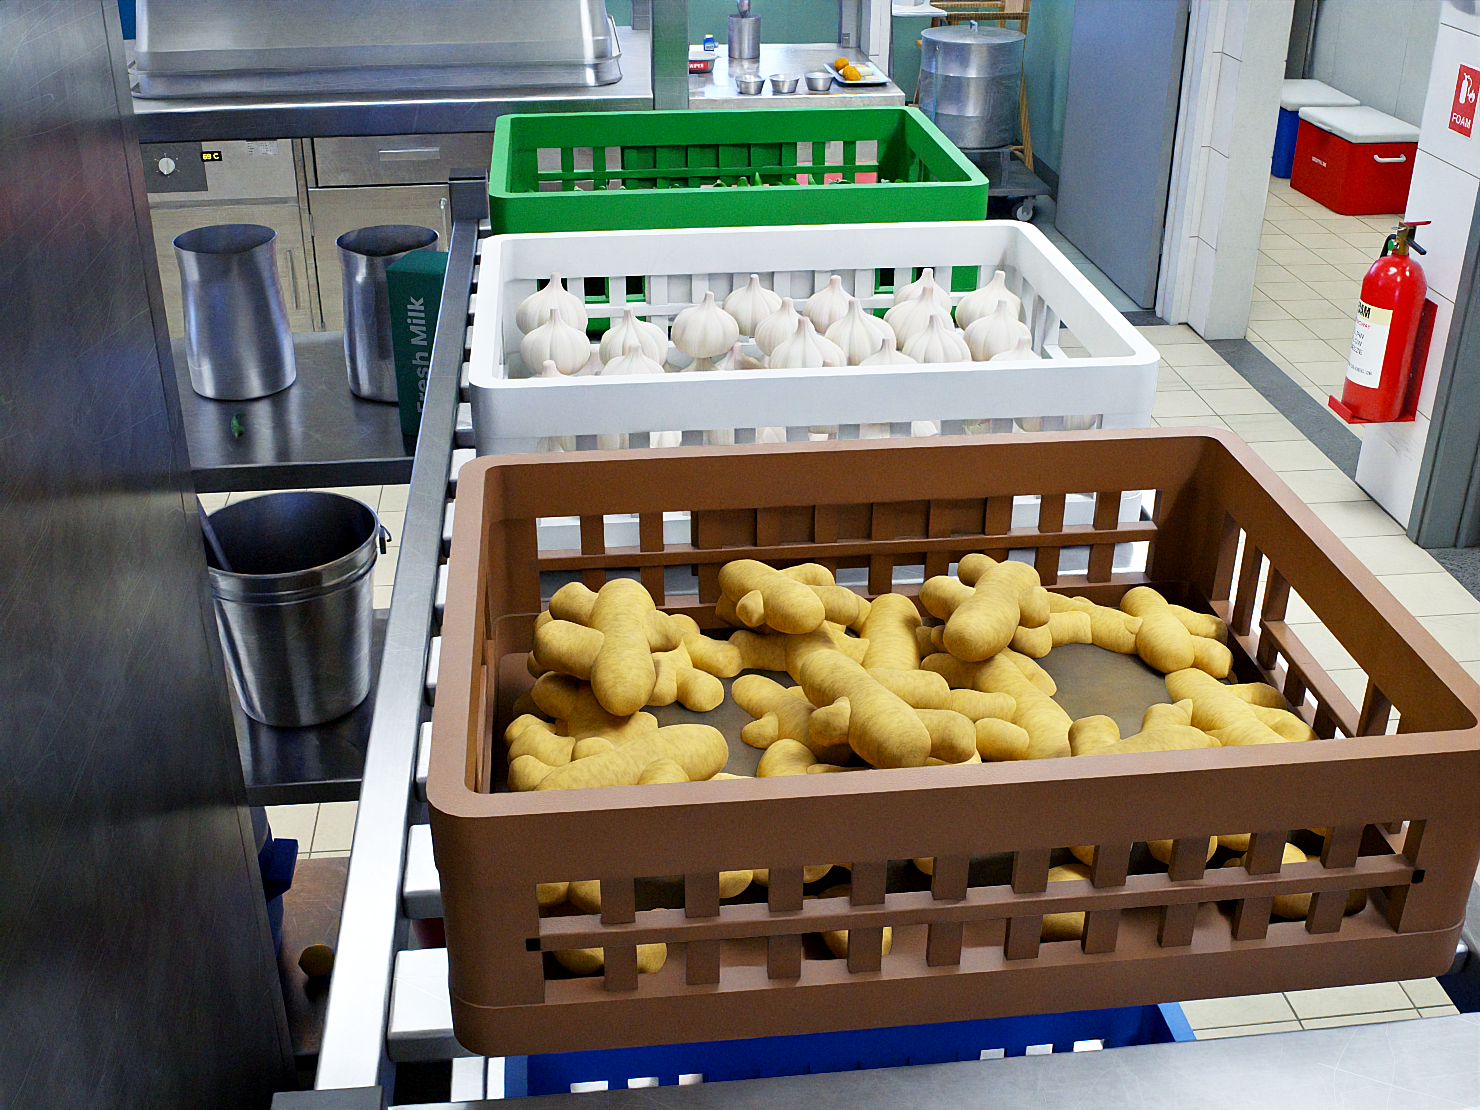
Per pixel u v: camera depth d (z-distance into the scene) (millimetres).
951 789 553
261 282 1929
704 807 545
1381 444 4119
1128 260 5619
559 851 547
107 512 1396
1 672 1117
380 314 1911
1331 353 5160
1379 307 3794
